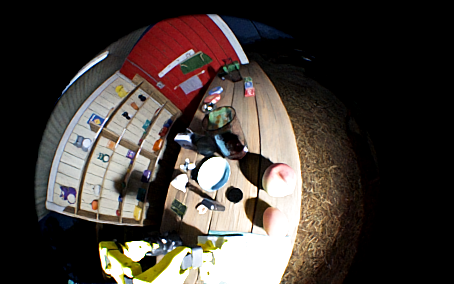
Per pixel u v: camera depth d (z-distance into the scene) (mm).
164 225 409
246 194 270
